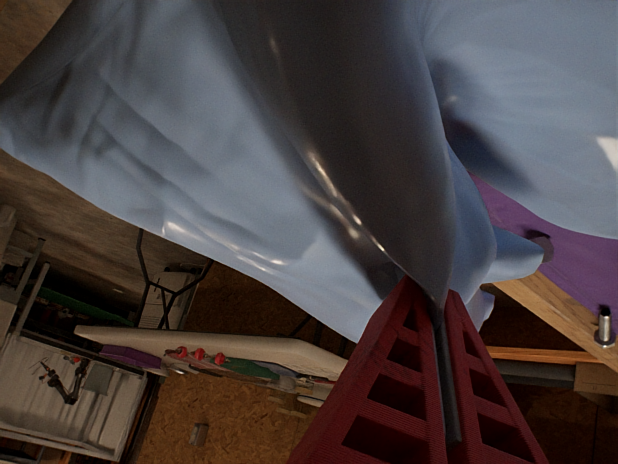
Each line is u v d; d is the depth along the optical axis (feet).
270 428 8.589
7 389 19.160
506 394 0.328
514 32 0.435
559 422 5.705
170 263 13.948
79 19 0.470
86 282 19.311
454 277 0.411
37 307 21.910
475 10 0.418
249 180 0.390
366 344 0.341
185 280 13.411
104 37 0.431
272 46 0.260
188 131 0.400
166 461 10.091
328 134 0.273
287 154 0.353
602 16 0.395
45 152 0.521
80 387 19.759
